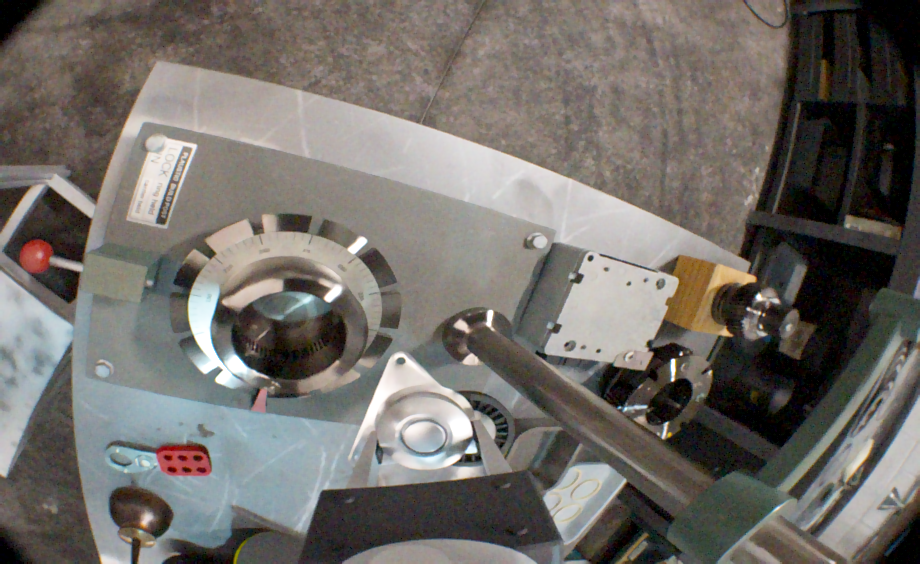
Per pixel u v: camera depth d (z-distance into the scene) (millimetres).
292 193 329
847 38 1262
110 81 877
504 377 339
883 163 1426
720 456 1624
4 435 434
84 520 1200
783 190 1719
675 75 1454
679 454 204
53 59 770
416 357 409
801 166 1645
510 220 397
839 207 1979
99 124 911
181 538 402
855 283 2045
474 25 1167
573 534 601
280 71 1046
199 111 295
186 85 283
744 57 1550
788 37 1623
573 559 1978
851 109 1395
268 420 397
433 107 1222
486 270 405
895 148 1457
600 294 412
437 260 386
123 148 282
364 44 1092
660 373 473
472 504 154
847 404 155
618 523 2299
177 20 880
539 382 302
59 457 1114
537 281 445
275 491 424
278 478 420
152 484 372
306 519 449
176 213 302
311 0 990
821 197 1794
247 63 1006
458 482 172
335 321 313
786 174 1700
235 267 290
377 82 1145
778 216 1665
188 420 369
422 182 377
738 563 137
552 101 1333
